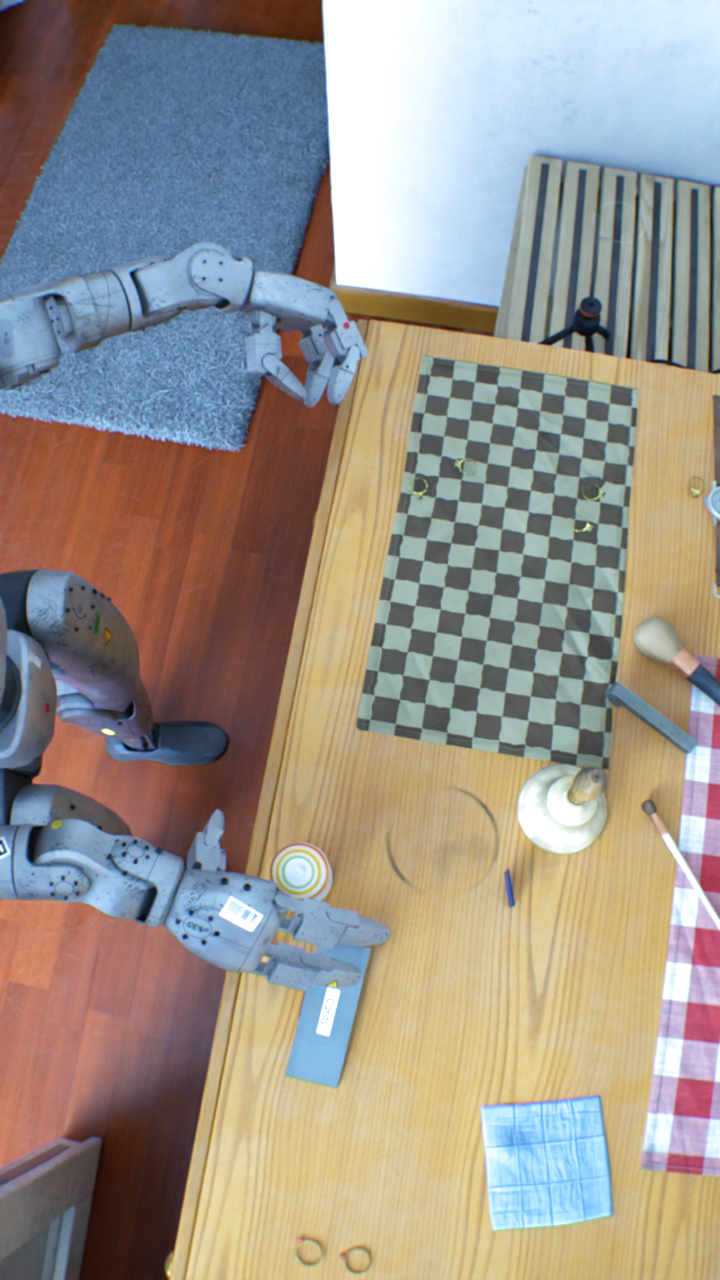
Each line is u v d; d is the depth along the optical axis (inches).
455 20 51.00
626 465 40.53
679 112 54.11
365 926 31.49
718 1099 32.78
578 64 52.35
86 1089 60.04
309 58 86.24
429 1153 32.44
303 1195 32.01
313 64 85.92
